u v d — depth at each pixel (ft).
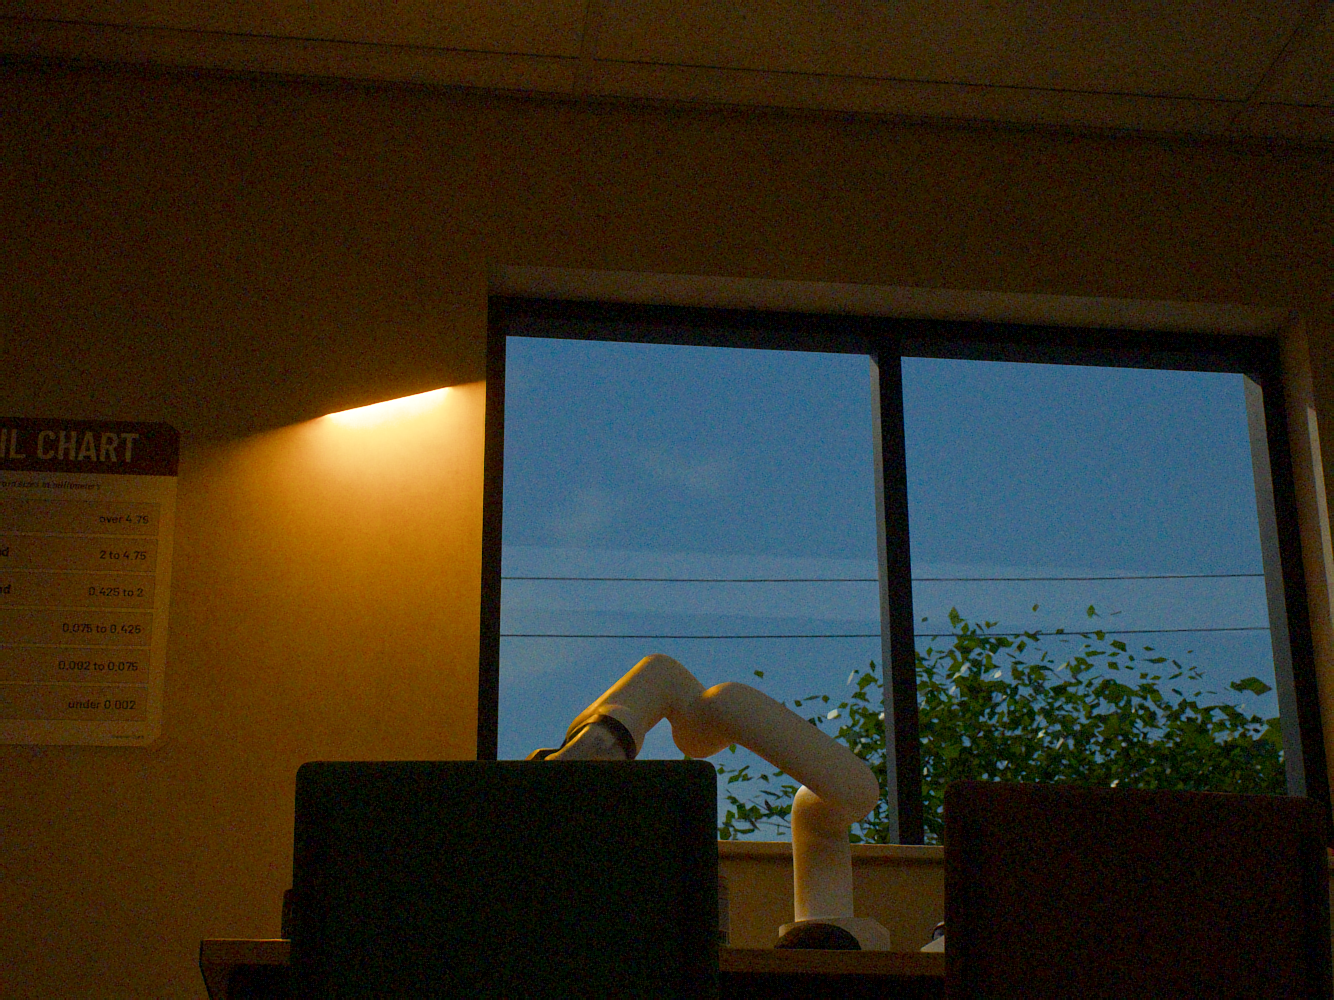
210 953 8.747
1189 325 13.944
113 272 12.781
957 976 7.725
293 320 12.823
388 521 12.470
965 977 7.716
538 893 7.497
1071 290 13.568
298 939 7.462
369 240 13.066
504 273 13.232
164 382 12.586
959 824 7.832
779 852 12.019
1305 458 13.610
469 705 12.159
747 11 12.737
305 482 12.486
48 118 13.069
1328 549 13.231
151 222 12.922
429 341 12.889
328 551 12.362
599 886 7.504
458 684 12.192
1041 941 7.802
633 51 13.106
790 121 13.727
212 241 12.931
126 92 13.196
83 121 13.092
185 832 11.717
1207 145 14.062
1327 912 8.041
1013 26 12.900
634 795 7.568
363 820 7.539
